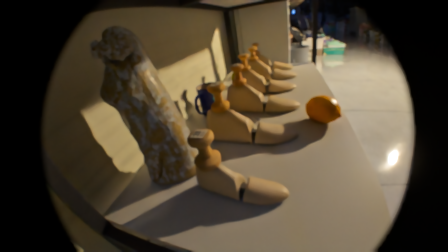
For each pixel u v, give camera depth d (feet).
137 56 0.757
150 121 0.888
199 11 2.348
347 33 14.989
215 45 2.962
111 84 0.750
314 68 2.811
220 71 3.229
